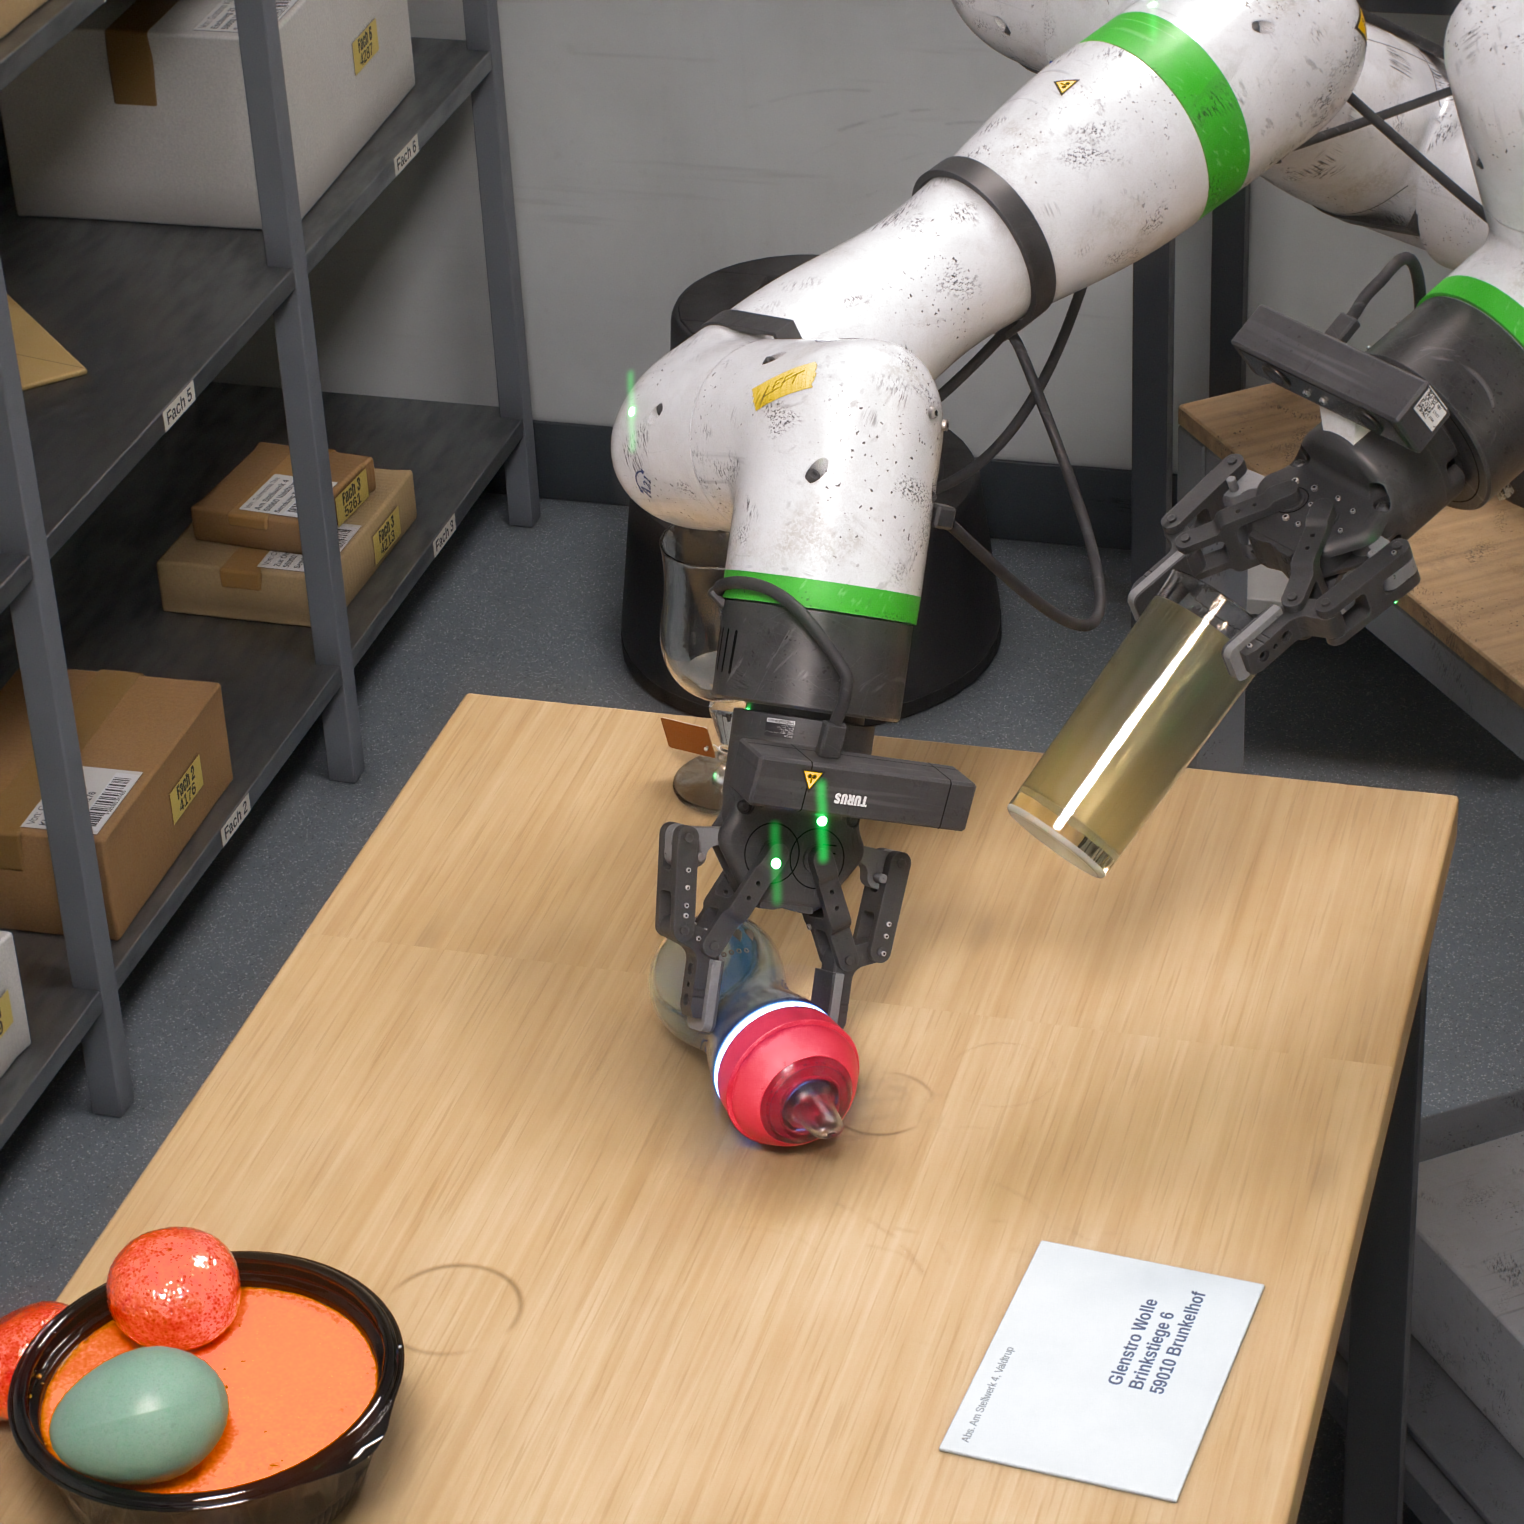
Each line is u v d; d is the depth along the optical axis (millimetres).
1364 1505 2513
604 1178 1992
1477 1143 3189
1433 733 4041
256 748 3855
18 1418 1759
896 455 1978
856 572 1974
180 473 4389
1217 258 4150
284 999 2147
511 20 4306
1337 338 1969
